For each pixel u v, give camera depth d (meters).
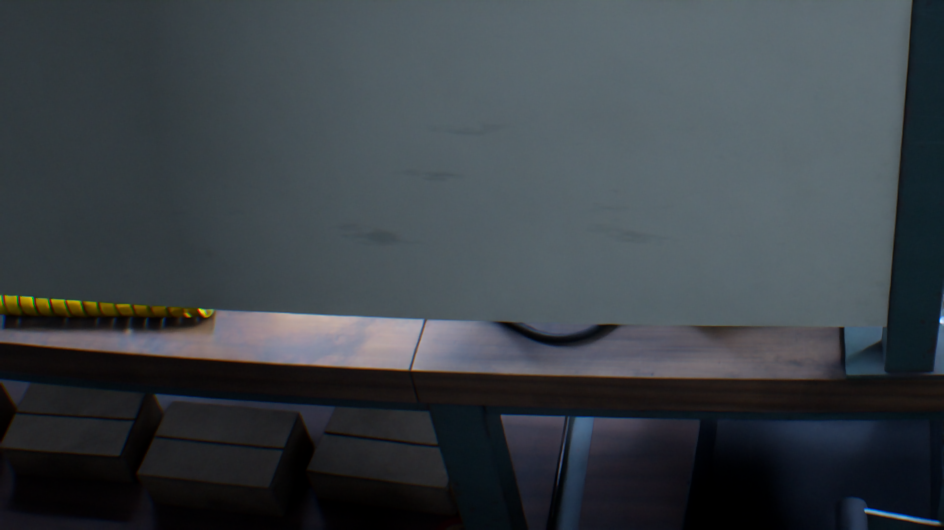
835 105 0.899
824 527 1.676
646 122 0.907
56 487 1.660
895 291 0.998
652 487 1.736
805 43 0.870
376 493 1.665
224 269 0.992
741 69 0.881
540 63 0.878
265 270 0.992
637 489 1.732
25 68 0.878
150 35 0.863
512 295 1.004
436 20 0.857
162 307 1.070
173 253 0.983
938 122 0.904
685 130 0.911
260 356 1.052
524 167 0.930
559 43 0.868
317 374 1.052
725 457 1.784
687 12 0.855
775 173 0.933
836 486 1.740
